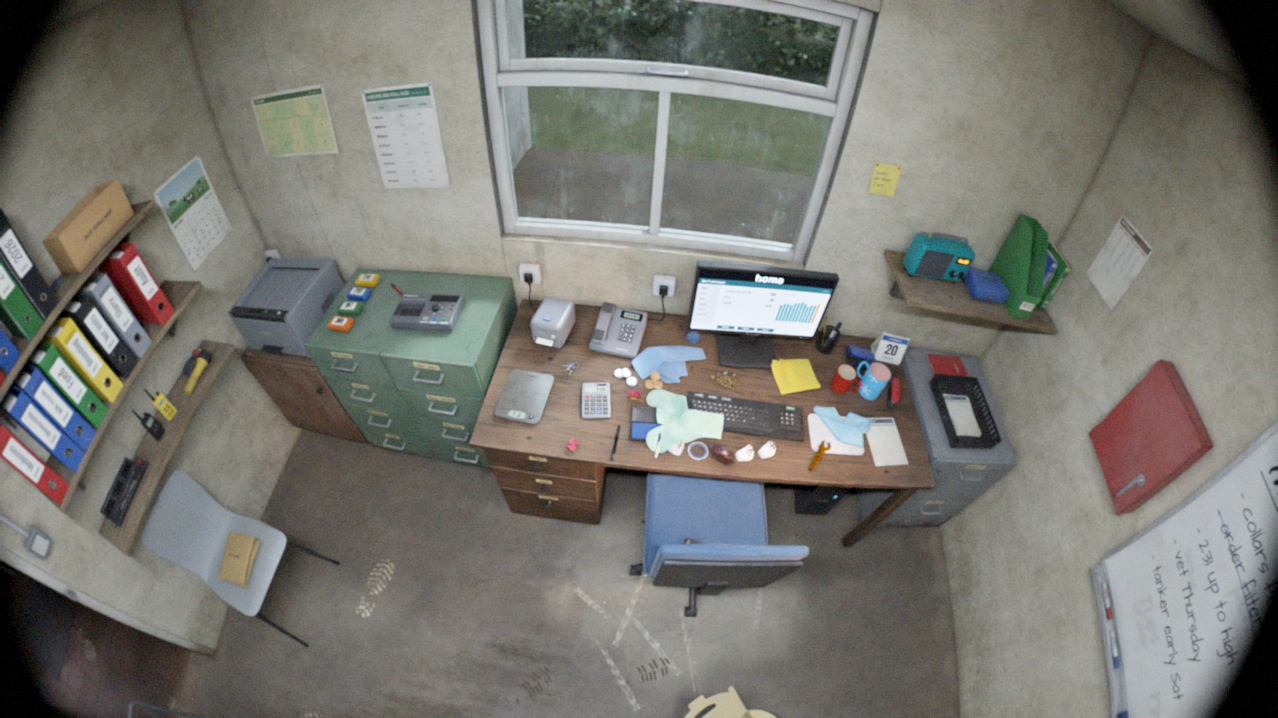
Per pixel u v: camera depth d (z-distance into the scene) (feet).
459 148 4.940
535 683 5.423
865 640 5.817
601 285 6.369
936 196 4.642
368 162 5.099
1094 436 3.573
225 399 5.664
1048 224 4.488
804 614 6.143
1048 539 4.300
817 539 6.933
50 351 2.064
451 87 4.357
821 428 5.430
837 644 5.811
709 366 6.008
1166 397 2.562
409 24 3.776
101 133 2.586
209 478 5.273
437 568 6.387
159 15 2.706
